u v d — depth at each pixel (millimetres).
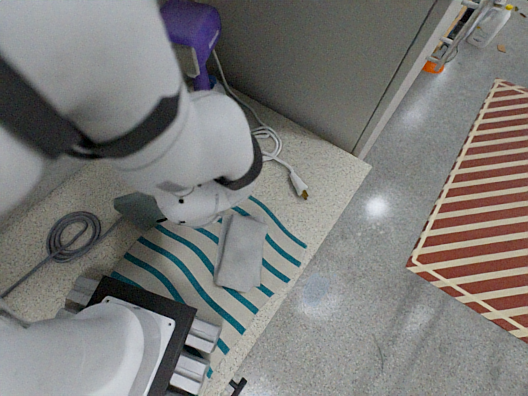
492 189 1573
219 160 234
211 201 311
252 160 275
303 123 705
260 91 718
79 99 130
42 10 98
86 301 455
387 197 1558
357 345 1226
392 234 1459
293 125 678
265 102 739
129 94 144
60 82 115
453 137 1748
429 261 1388
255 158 277
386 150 1704
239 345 464
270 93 699
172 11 435
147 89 149
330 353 1212
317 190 596
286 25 522
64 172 601
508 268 1372
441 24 428
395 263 1390
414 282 1347
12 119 102
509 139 1732
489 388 1157
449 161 1666
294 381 1166
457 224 1477
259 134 666
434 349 1219
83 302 454
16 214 565
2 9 91
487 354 1211
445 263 1383
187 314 440
